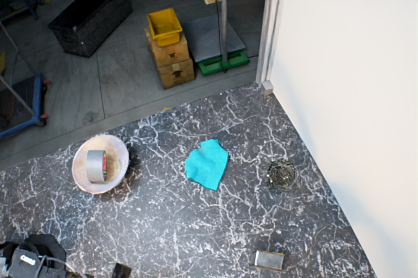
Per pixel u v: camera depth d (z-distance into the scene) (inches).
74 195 31.27
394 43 15.51
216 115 37.18
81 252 27.64
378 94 18.84
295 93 32.54
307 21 24.40
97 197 31.21
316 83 27.13
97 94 79.42
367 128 21.49
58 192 31.42
